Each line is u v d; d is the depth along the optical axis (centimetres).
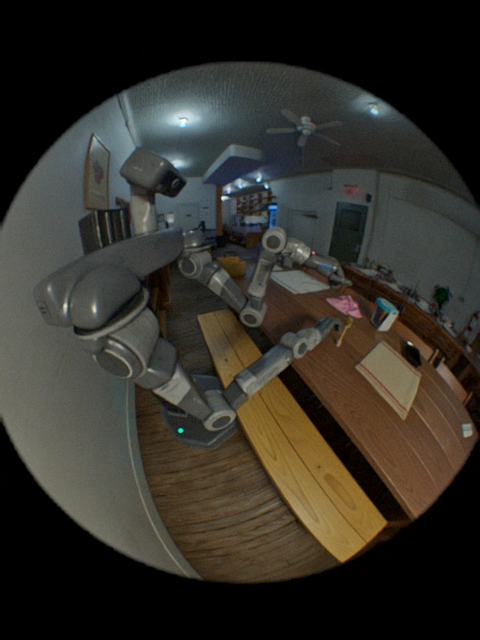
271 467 44.1
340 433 84.8
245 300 59.4
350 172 200.8
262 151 220.8
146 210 23.3
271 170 356.7
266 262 41.8
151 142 117.3
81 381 46.0
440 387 29.7
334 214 310.3
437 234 96.0
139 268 23.1
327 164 221.4
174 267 391.3
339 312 81.9
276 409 66.8
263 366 38.9
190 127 104.9
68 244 41.3
